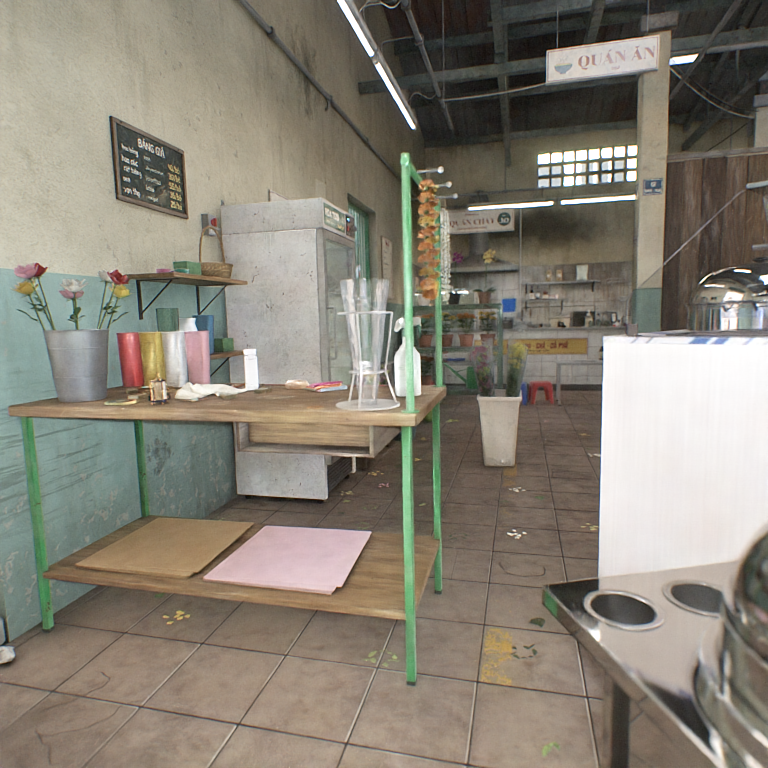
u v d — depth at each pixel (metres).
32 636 1.853
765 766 0.681
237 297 3.056
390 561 1.862
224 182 3.125
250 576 1.751
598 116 8.683
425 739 1.357
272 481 3.145
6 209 1.802
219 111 3.069
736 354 1.386
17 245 1.842
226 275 2.748
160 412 1.623
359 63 5.709
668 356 1.510
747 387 1.375
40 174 1.929
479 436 4.747
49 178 1.966
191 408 1.615
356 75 5.608
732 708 0.740
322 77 4.652
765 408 1.350
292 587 1.677
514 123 8.941
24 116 1.866
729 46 3.515
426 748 1.329
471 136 9.313
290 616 1.936
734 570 0.850
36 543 1.834
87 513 2.147
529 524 2.730
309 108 4.371
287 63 3.956
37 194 1.917
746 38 4.795
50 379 1.974
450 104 8.512
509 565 2.288
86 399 1.821
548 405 6.267
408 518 1.495
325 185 4.737
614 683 0.961
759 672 0.721
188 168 2.786
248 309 3.049
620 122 8.704
